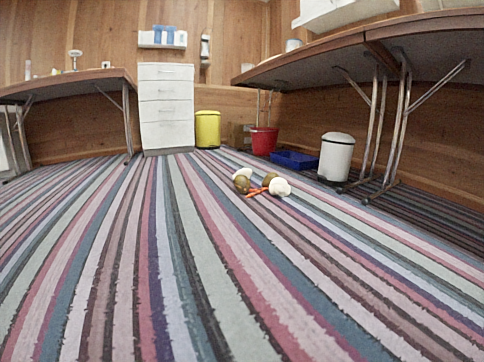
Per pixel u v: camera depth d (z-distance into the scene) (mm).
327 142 814
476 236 329
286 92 1815
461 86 475
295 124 1838
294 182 891
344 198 704
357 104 1151
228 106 2076
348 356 159
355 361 149
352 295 266
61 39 898
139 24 1252
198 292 285
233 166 1164
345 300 258
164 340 187
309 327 217
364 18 856
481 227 365
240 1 1614
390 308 218
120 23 1152
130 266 321
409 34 306
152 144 1378
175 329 208
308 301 267
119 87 1302
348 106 1228
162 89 1237
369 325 199
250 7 1700
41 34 748
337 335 196
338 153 784
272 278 325
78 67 1112
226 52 1813
